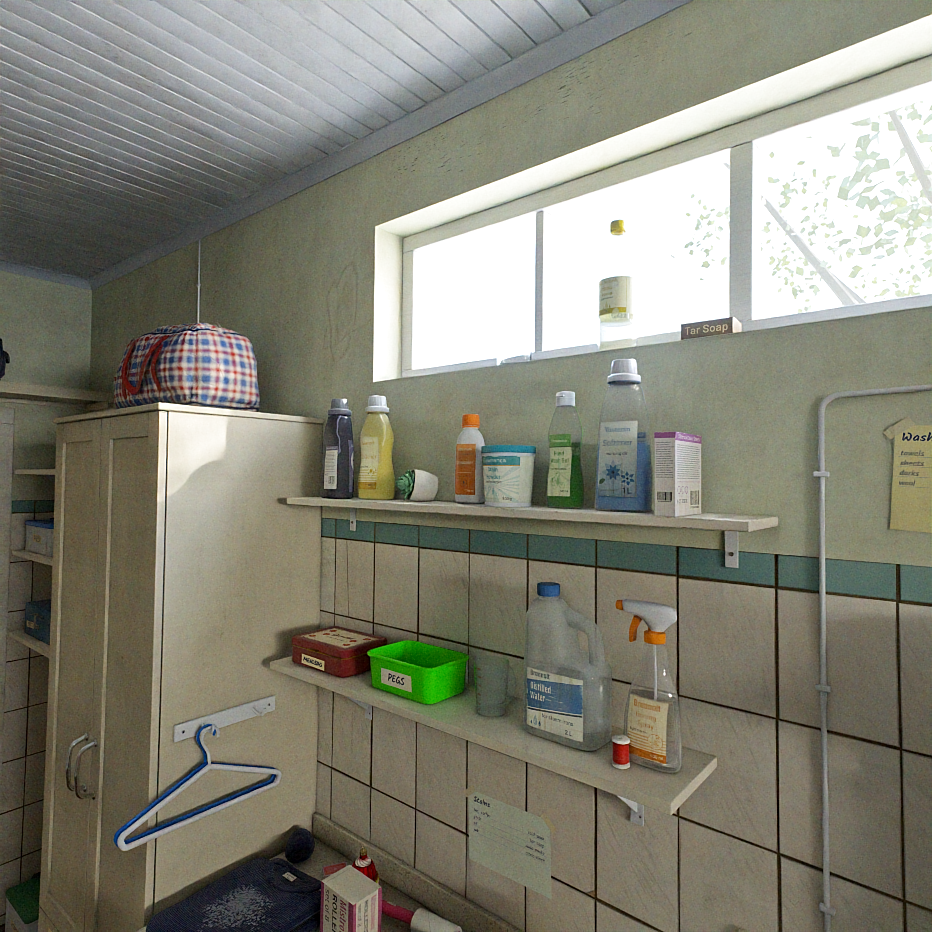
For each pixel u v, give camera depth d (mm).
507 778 1306
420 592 1482
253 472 1569
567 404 1150
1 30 1250
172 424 1414
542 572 1264
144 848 1376
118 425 1535
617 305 1189
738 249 1131
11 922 2482
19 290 2649
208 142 1644
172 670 1410
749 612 1009
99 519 1594
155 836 1333
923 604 868
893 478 891
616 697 1154
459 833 1385
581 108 1236
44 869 1760
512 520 1316
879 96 1002
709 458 1057
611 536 1169
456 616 1408
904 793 876
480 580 1366
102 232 2267
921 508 869
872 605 904
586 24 1197
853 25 942
